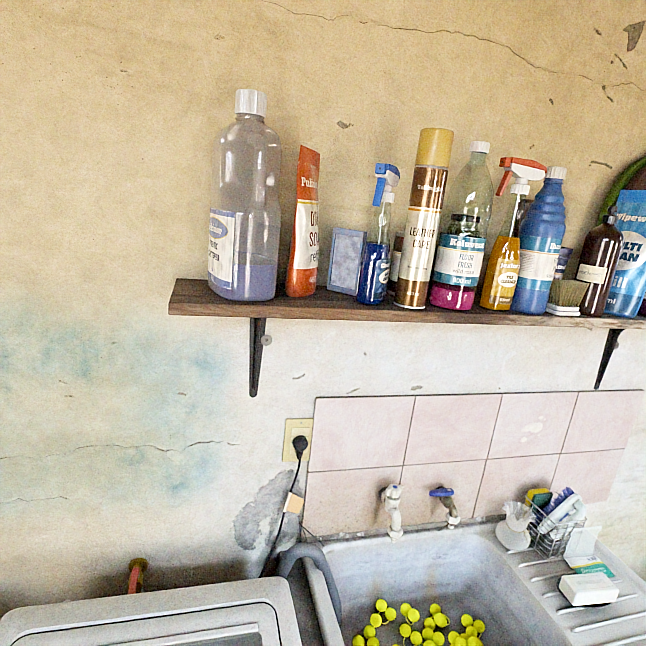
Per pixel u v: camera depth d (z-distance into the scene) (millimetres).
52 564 978
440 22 847
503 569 1153
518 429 1207
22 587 976
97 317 847
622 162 1051
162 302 870
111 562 1015
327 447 1061
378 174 741
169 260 850
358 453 1090
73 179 767
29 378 847
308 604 989
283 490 1079
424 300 822
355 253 855
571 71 947
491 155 958
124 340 873
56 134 741
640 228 932
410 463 1143
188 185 819
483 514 1273
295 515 1112
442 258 826
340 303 795
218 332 918
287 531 1120
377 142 886
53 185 762
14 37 687
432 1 832
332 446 1064
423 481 1174
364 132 873
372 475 1123
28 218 767
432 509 1214
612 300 966
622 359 1248
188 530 1043
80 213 786
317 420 1031
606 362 1220
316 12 787
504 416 1179
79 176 768
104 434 920
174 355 908
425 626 1114
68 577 998
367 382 1049
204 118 792
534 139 973
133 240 822
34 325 821
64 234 789
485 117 928
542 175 827
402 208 941
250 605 829
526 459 1251
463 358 1101
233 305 707
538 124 964
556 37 916
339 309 757
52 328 831
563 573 1122
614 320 929
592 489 1369
